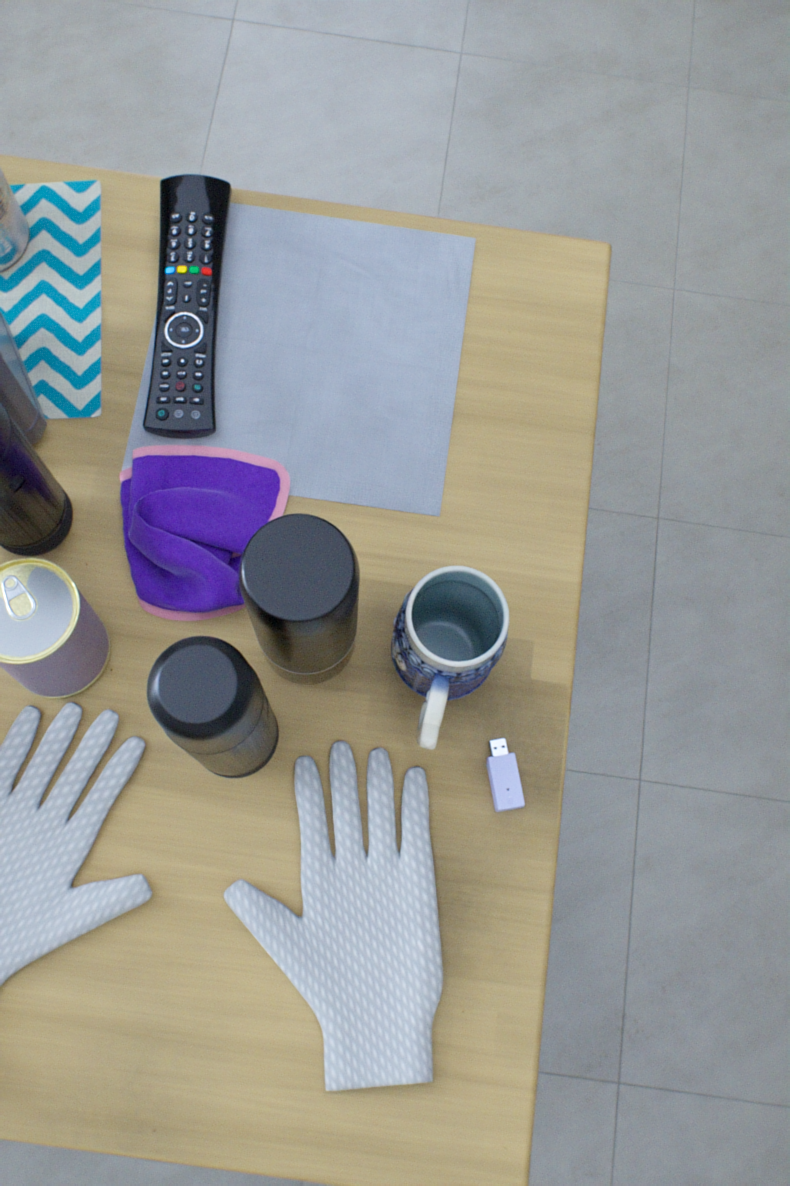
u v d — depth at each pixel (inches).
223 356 34.30
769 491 65.46
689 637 62.77
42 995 29.10
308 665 28.30
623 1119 55.76
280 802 30.74
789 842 59.91
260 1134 28.45
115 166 69.35
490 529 33.22
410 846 30.21
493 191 70.18
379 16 73.45
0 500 27.16
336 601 24.12
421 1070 28.43
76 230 35.27
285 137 70.53
